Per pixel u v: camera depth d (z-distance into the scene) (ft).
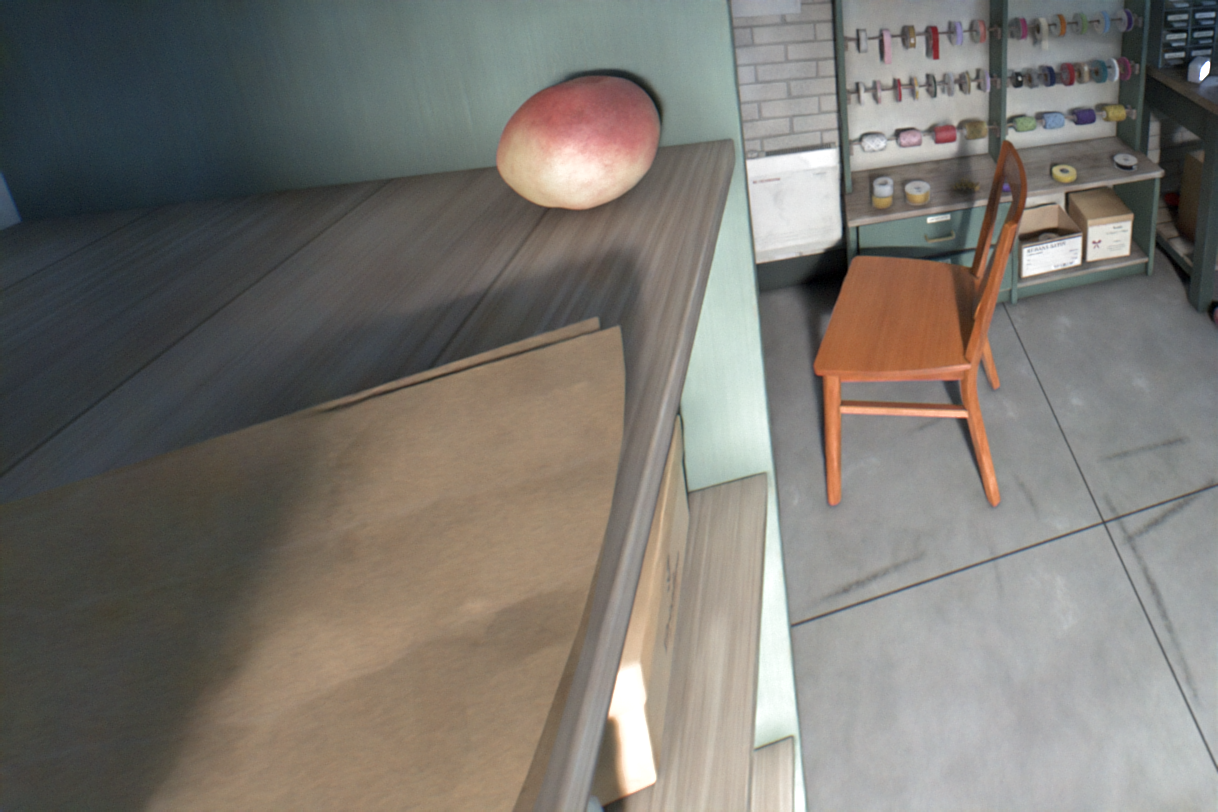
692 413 1.553
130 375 0.755
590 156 1.037
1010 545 4.821
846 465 5.467
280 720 0.401
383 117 1.211
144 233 1.049
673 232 1.051
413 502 0.540
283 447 0.590
